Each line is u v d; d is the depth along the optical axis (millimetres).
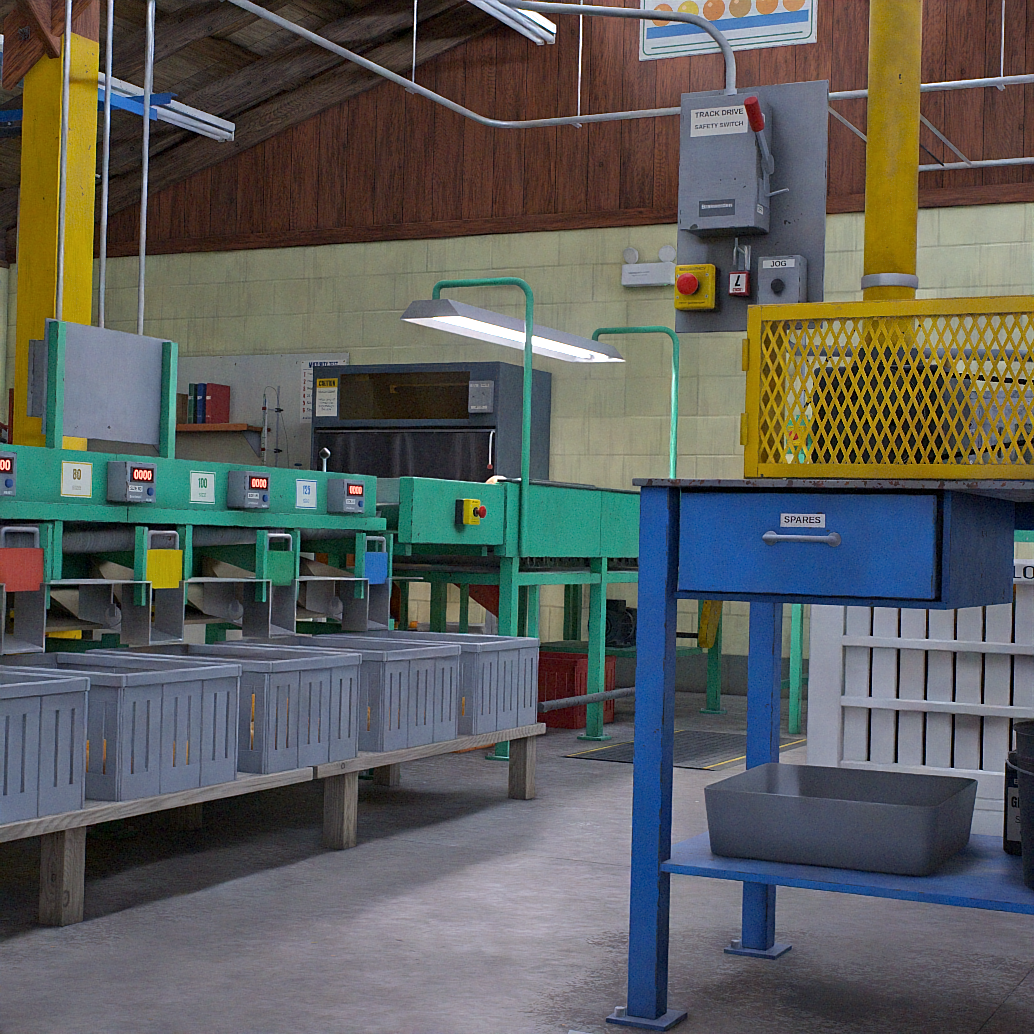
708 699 7915
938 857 2745
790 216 3249
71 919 3343
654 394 9138
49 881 3337
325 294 10059
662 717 2758
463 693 5236
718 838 2821
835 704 4636
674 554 2788
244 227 10370
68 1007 2766
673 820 4803
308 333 10104
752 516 2708
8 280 11122
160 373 5588
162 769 3555
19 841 4217
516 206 9570
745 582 2711
